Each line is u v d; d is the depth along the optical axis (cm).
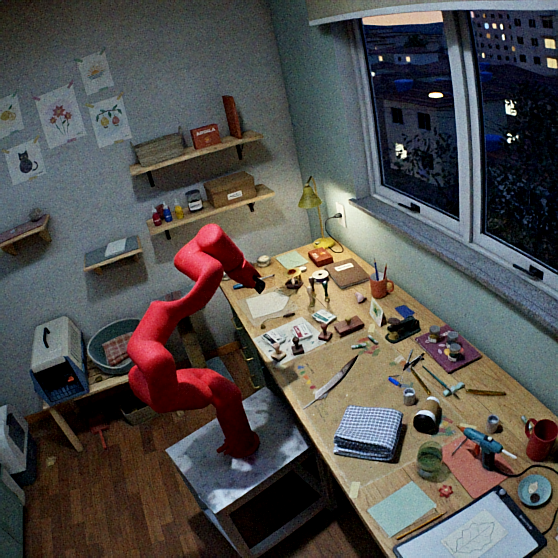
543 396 117.1
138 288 246.5
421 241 154.7
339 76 169.2
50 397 205.7
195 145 210.7
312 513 165.4
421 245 155.6
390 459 112.5
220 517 130.2
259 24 204.5
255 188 240.8
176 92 206.9
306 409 136.8
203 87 210.8
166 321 107.3
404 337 156.4
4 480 185.3
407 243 170.1
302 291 196.6
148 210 229.3
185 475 143.1
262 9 200.8
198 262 106.6
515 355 126.7
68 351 206.1
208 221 244.9
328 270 204.9
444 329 154.4
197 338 254.4
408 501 101.1
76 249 222.8
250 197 228.5
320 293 192.6
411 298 177.0
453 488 101.1
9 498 176.0
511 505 90.2
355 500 105.3
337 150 197.9
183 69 202.6
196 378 131.7
